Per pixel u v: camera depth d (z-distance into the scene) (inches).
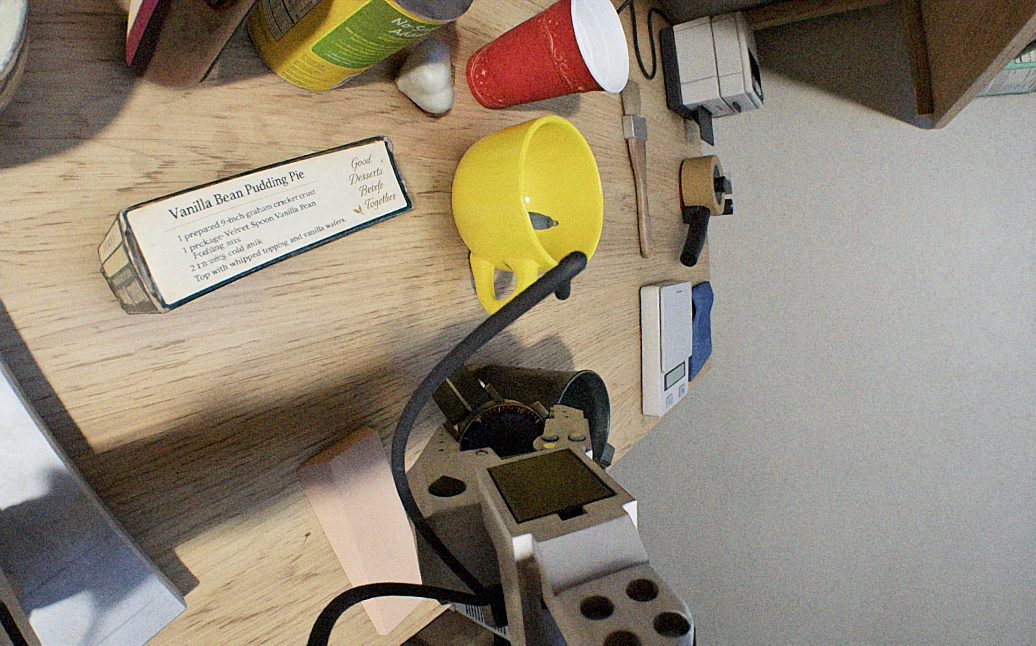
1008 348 22.70
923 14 20.65
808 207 30.15
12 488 5.06
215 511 8.17
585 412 14.00
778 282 32.49
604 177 20.44
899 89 24.59
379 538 10.91
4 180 5.35
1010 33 10.21
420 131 12.10
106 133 6.50
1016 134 20.49
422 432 12.49
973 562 24.84
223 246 5.26
